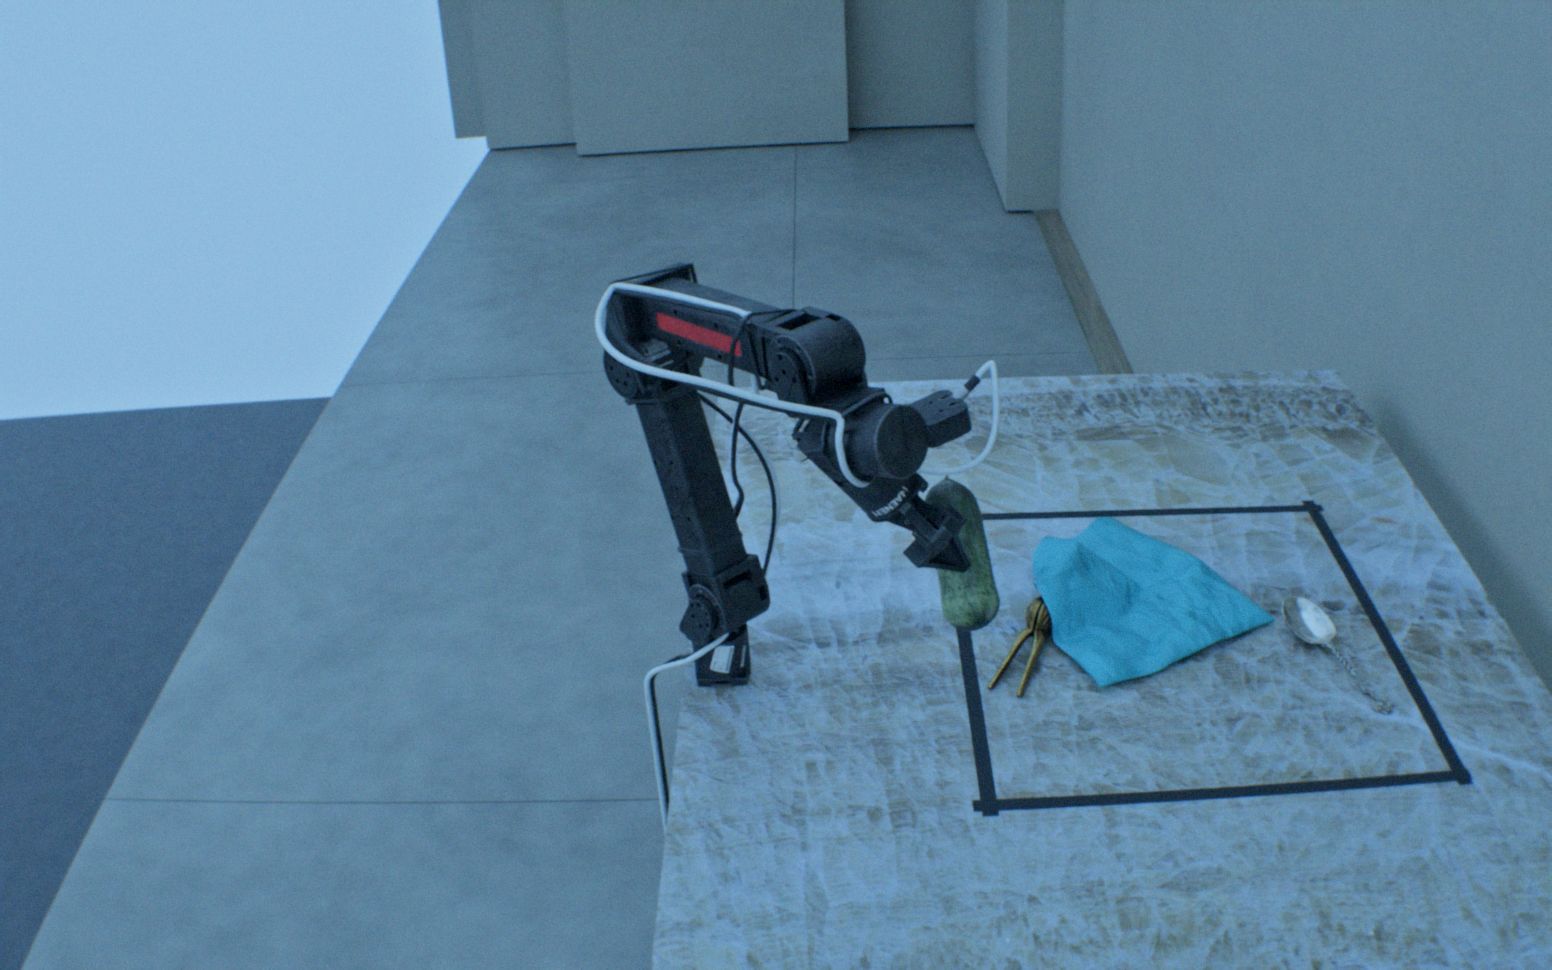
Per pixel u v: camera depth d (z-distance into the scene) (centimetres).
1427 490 195.7
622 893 239.7
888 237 497.9
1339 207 225.2
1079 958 119.9
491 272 487.7
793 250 490.8
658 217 526.4
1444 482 189.5
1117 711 148.0
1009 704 149.9
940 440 127.9
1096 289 447.5
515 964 226.3
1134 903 124.9
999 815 135.7
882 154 580.5
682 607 311.8
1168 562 168.1
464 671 294.8
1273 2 249.6
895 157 576.4
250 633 308.9
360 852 249.3
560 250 502.2
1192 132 316.6
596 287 470.5
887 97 603.6
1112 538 173.8
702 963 121.4
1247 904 123.8
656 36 570.4
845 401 120.8
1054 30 479.5
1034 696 150.8
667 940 123.8
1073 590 159.6
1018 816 135.4
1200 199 314.0
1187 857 129.4
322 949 229.1
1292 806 134.1
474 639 304.4
